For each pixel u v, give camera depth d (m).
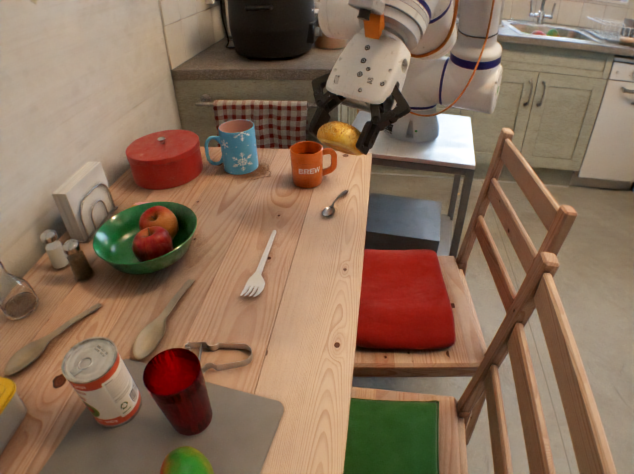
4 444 0.505
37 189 0.850
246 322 0.705
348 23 0.724
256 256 0.847
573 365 0.481
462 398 0.873
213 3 1.687
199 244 0.879
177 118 1.504
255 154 1.124
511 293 0.915
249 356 0.630
